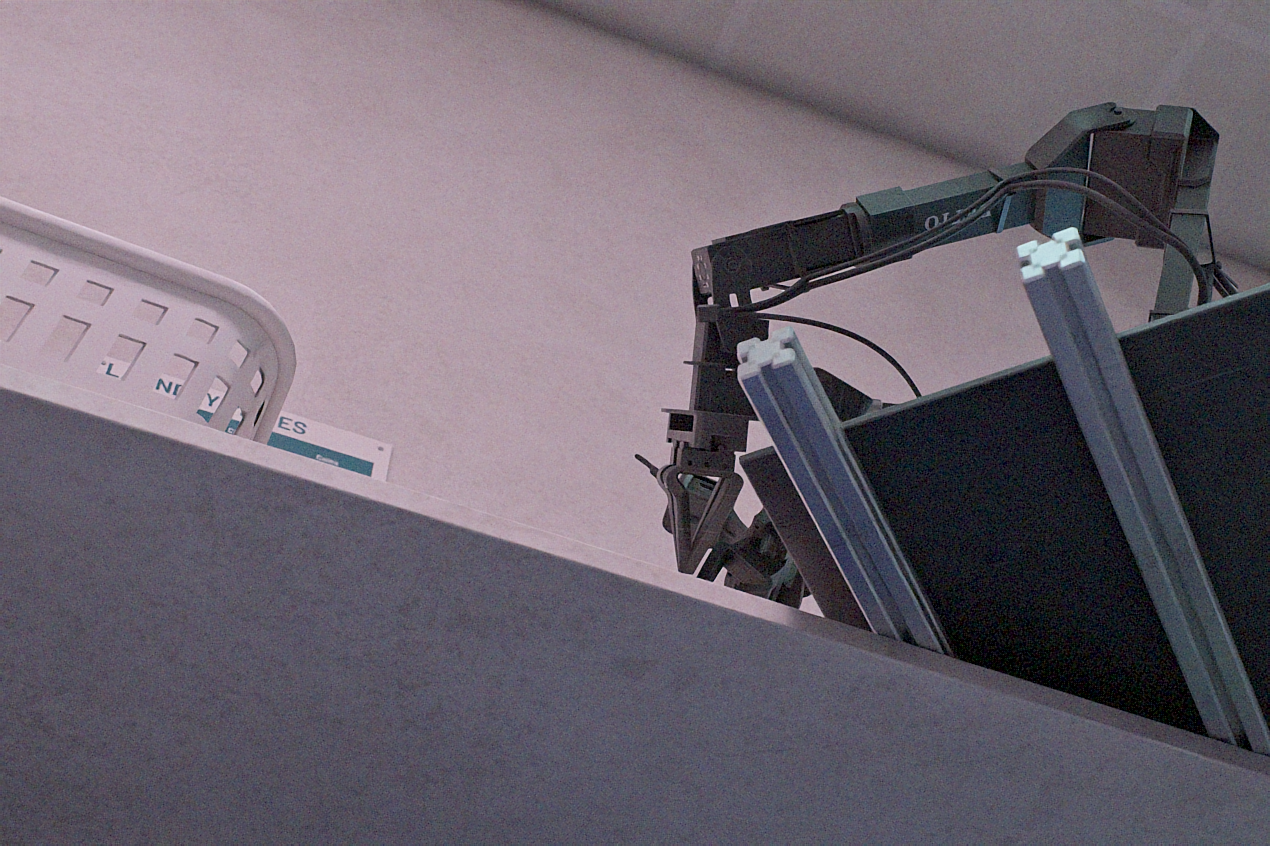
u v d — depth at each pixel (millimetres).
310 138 2294
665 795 1144
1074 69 2780
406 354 2072
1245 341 982
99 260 1161
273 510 1009
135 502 1009
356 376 2016
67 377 1101
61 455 990
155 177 2130
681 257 2410
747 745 1114
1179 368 994
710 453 1342
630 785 1139
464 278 2209
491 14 2668
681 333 2292
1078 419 980
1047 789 1129
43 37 2238
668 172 2545
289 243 2135
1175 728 1115
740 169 2621
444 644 1069
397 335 2090
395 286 2150
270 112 2301
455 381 2070
